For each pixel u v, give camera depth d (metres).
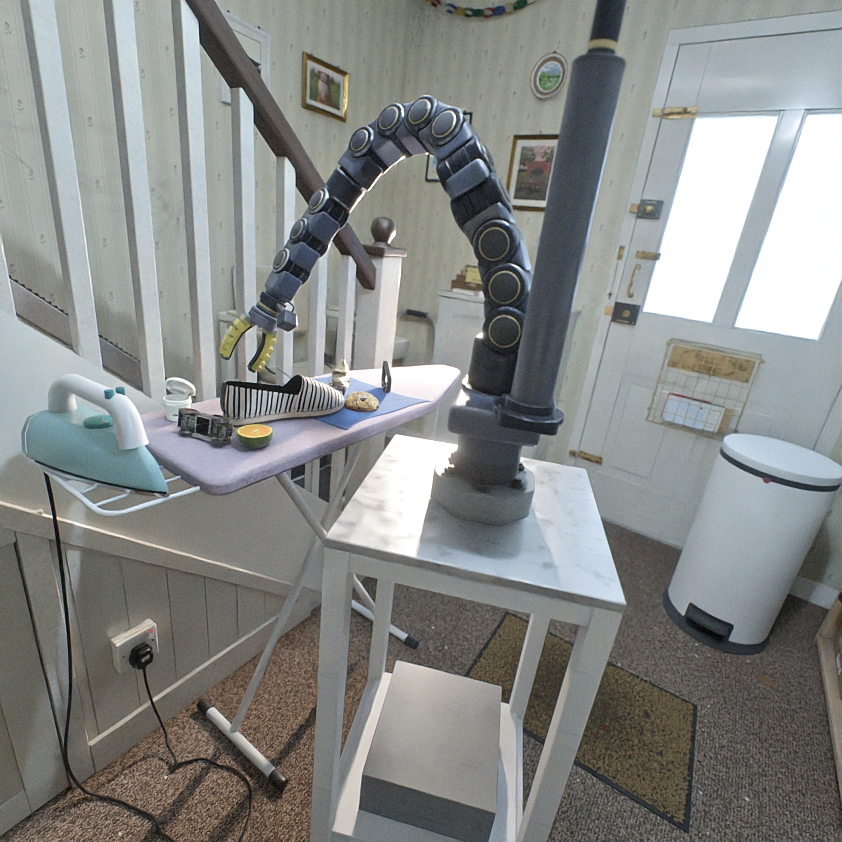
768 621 1.670
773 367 1.887
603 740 1.307
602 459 2.367
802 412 1.868
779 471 1.486
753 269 1.856
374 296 1.425
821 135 1.666
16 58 1.304
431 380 1.348
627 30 1.895
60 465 0.707
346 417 1.007
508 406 0.595
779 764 1.307
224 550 1.242
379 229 1.370
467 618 1.690
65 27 1.367
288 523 1.415
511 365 0.644
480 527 0.688
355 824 0.875
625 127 1.977
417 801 0.856
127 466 0.679
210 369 1.057
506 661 1.527
